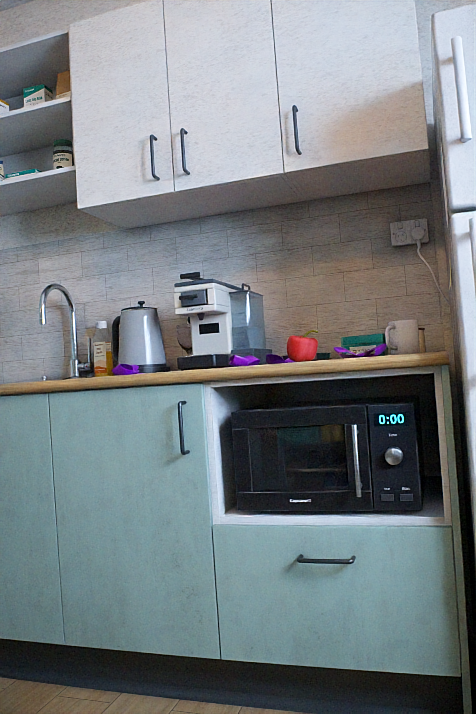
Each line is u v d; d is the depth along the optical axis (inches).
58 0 94.86
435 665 54.36
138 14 75.76
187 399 62.26
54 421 67.17
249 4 71.17
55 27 94.93
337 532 57.32
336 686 60.22
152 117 74.90
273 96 70.10
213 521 62.02
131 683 67.26
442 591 54.29
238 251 84.53
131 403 64.24
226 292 73.40
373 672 59.11
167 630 62.62
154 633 63.07
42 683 69.76
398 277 77.77
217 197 77.52
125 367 67.22
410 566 55.20
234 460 61.60
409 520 56.04
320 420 58.92
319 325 80.87
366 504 57.43
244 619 60.05
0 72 88.71
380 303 78.43
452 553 54.09
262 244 83.47
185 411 62.31
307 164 68.75
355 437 56.15
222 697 63.70
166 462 62.89
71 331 90.28
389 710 58.47
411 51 65.31
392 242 76.91
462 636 53.69
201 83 72.93
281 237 82.64
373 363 55.73
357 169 70.15
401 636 55.34
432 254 76.50
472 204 50.92
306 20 68.99
